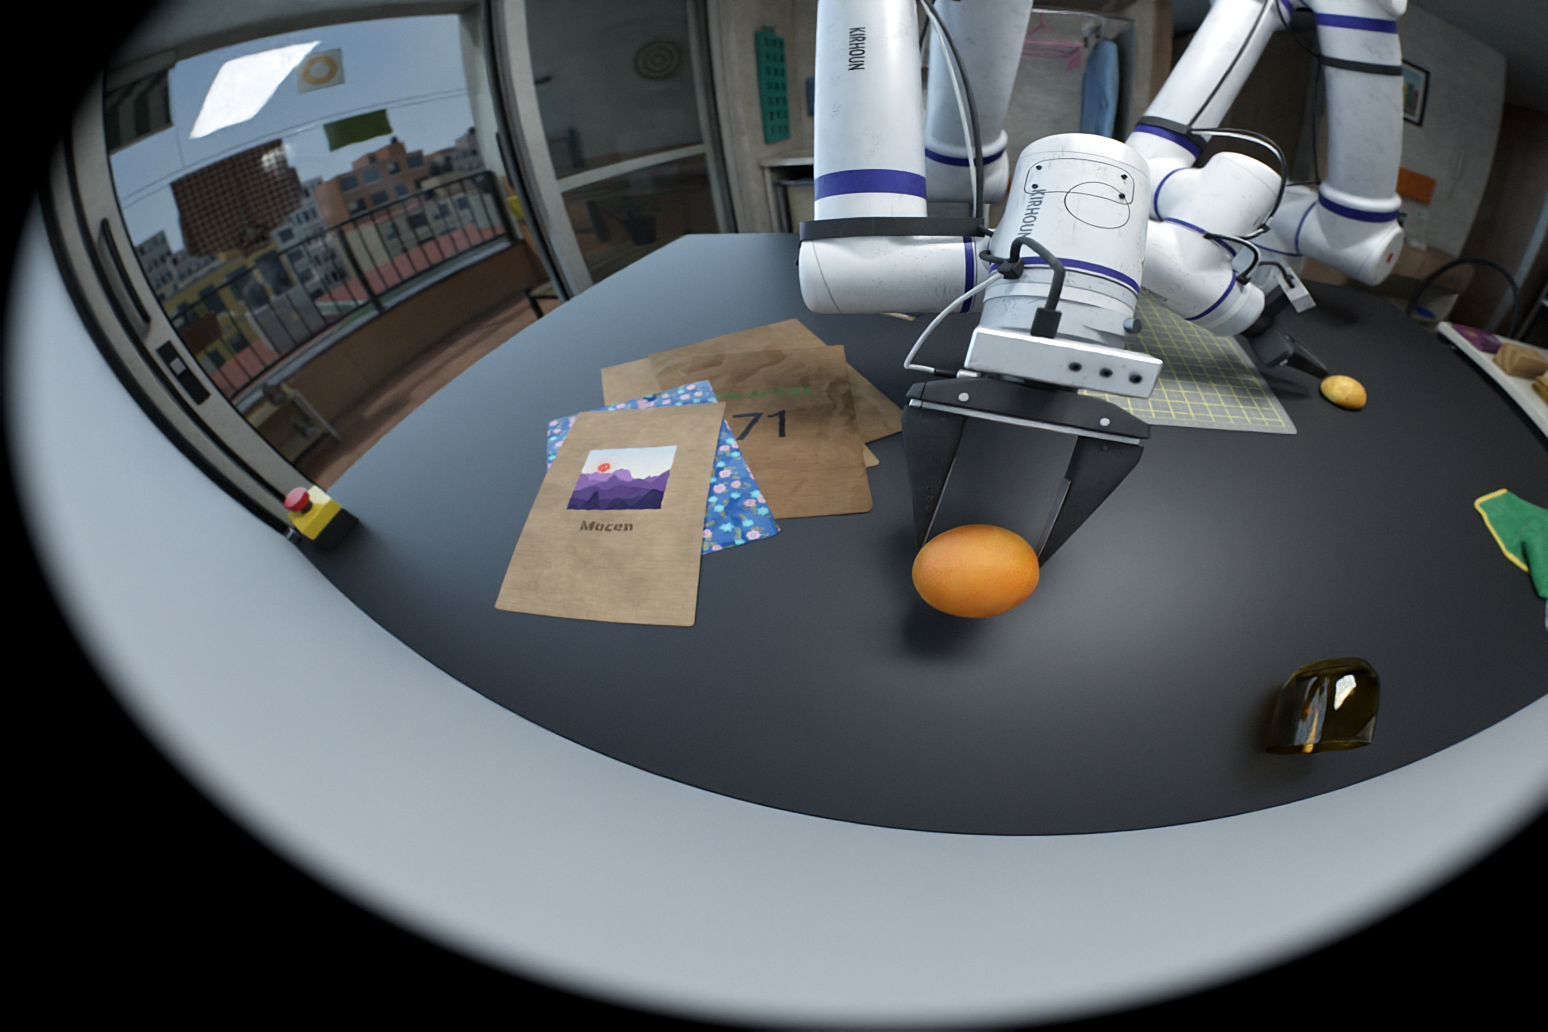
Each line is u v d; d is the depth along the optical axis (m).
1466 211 1.255
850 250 0.389
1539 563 0.173
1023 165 0.303
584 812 0.081
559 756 0.147
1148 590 0.314
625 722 0.216
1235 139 2.429
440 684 0.177
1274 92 2.054
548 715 0.207
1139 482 0.420
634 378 0.594
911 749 0.212
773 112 1.576
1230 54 0.394
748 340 0.669
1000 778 0.186
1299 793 0.109
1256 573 0.309
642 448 0.473
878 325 0.702
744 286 0.850
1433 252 1.319
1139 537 0.363
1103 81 1.179
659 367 0.613
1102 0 1.085
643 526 0.382
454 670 0.220
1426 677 0.153
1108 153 0.269
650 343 0.676
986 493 0.421
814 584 0.339
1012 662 0.272
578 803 0.089
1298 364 0.484
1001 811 0.160
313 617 0.134
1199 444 0.459
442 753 0.077
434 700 0.139
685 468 0.447
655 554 0.357
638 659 0.267
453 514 0.374
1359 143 0.429
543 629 0.278
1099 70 1.232
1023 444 0.476
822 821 0.152
